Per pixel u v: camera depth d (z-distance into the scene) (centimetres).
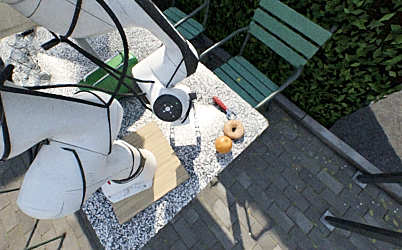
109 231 57.6
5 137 18.3
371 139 140.7
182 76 40.6
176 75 39.4
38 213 25.2
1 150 18.8
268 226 119.7
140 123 72.7
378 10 77.2
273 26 93.2
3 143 18.6
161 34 30.2
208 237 118.4
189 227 121.2
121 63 65.1
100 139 30.8
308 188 128.2
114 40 92.3
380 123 145.7
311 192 127.0
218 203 126.4
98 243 119.5
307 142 141.7
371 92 100.4
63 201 26.6
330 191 126.8
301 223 119.6
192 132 70.3
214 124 71.3
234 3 132.8
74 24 20.9
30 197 25.0
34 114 21.0
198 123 71.7
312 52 84.7
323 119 138.5
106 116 31.7
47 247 119.6
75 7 19.7
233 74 117.2
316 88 127.3
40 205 25.1
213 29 173.3
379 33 81.7
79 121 26.5
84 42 65.0
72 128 25.6
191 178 63.3
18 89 18.6
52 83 82.6
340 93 114.4
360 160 128.8
